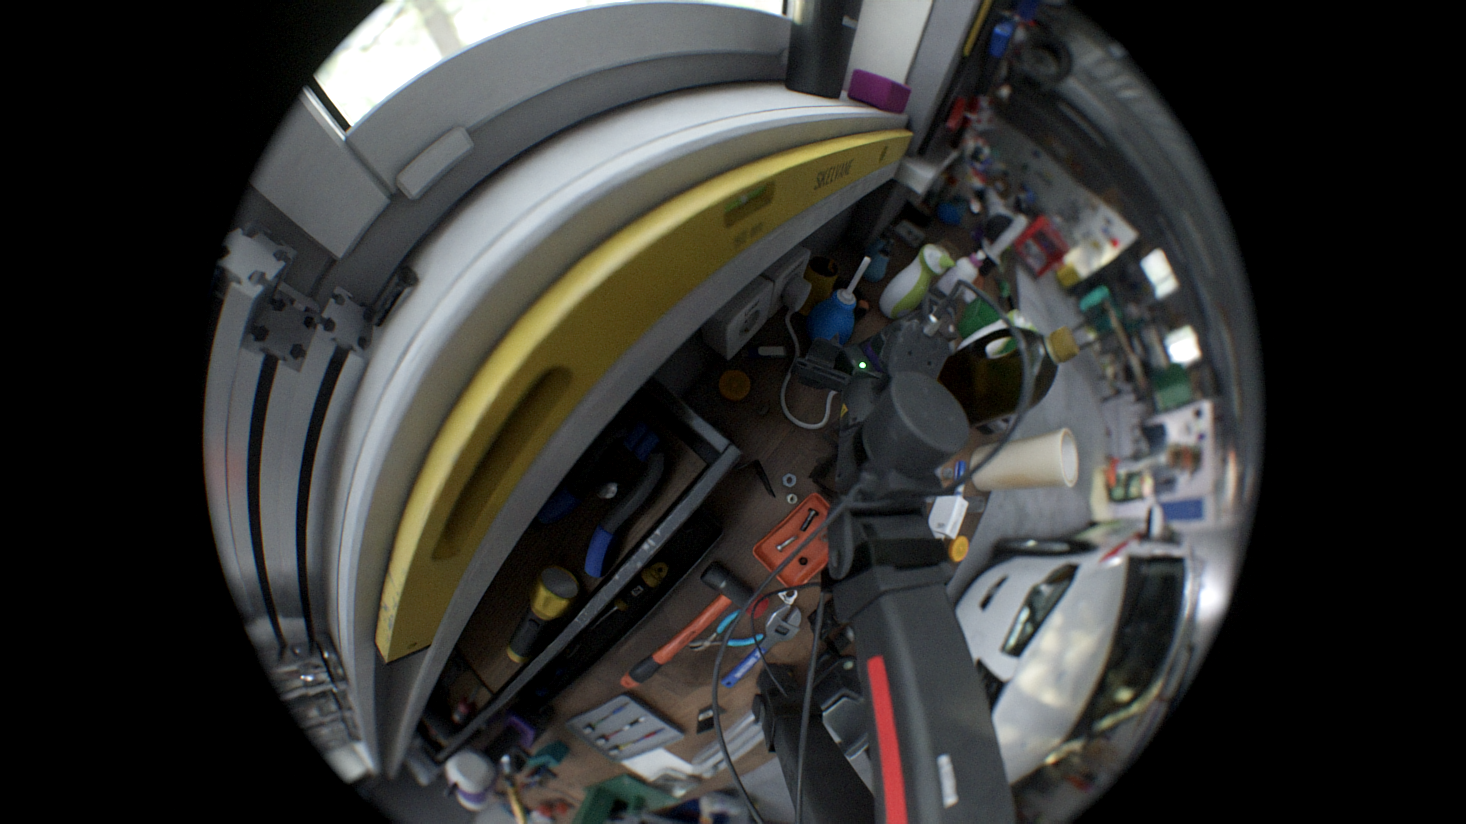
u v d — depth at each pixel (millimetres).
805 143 126
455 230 74
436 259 67
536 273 75
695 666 284
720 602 296
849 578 127
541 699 220
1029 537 1087
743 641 292
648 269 100
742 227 128
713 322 257
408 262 75
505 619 168
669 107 110
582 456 224
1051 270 2203
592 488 198
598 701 246
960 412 119
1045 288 1954
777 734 135
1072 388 1467
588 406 128
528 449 105
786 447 381
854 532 142
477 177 87
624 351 128
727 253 138
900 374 136
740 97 121
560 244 75
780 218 150
